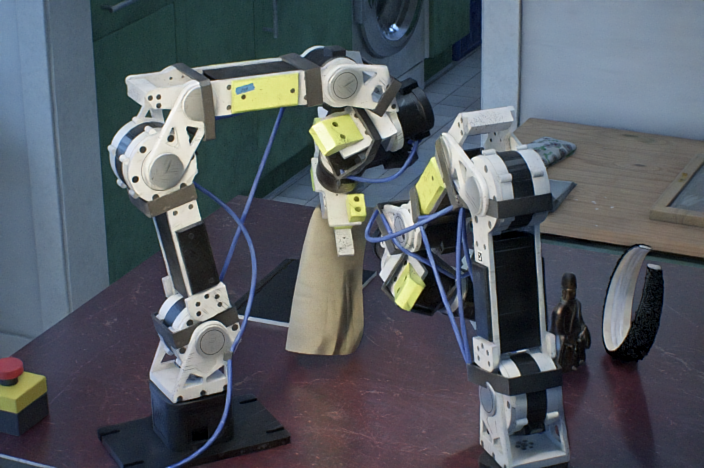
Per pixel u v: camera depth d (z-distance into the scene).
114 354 2.489
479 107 5.918
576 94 3.367
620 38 3.291
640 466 2.179
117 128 4.292
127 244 4.410
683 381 2.382
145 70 4.369
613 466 2.181
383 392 2.373
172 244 2.144
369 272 2.717
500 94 3.418
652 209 2.921
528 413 2.011
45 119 3.901
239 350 2.495
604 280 2.688
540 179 1.970
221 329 2.182
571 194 3.037
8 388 2.280
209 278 2.157
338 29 5.314
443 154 2.044
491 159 1.973
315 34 5.181
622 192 3.041
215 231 2.890
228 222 2.924
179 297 2.207
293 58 2.173
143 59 4.353
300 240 2.850
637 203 2.994
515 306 2.020
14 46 3.889
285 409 2.334
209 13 4.610
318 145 2.176
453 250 2.218
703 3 3.200
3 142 3.991
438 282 2.112
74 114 3.960
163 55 4.435
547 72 3.377
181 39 4.502
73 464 2.209
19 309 4.138
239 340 2.203
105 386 2.401
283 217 2.940
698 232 2.875
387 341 2.513
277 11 4.947
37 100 3.893
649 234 2.871
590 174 3.122
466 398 2.352
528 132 3.326
